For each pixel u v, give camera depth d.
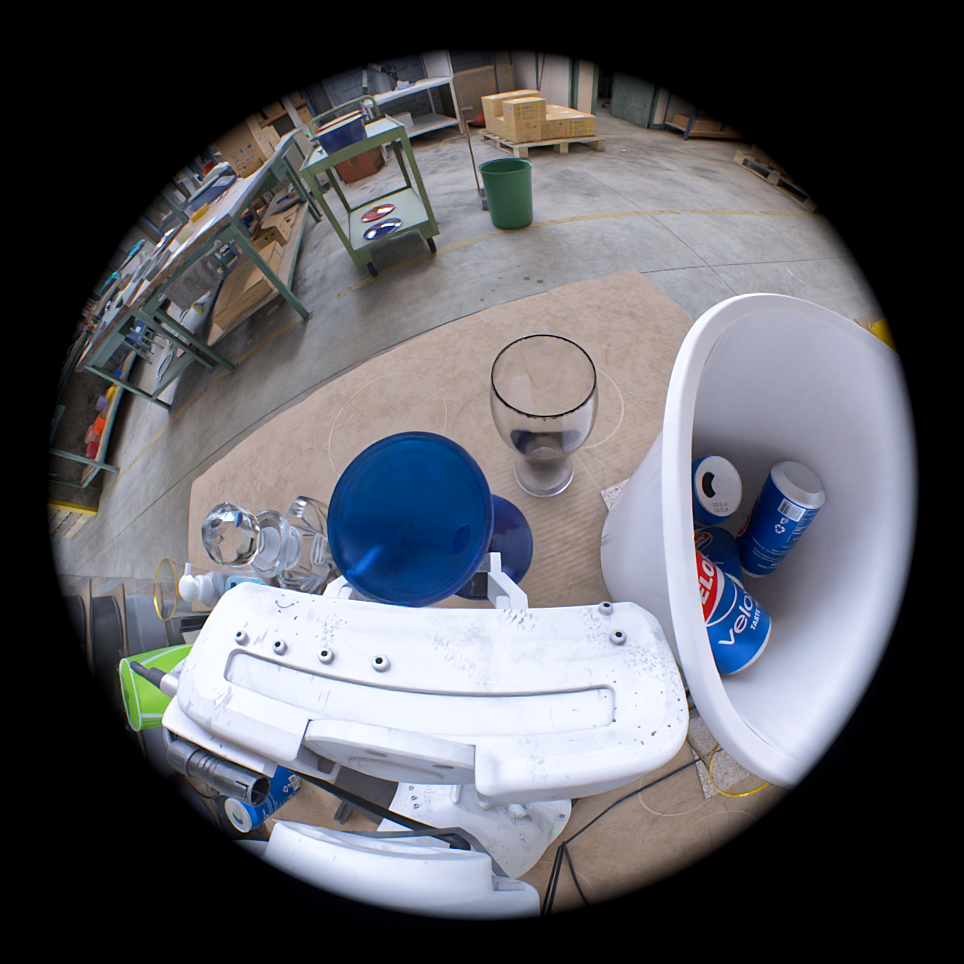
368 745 0.055
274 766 0.062
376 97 1.935
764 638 0.140
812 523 0.191
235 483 0.485
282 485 0.451
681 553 0.089
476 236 1.505
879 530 0.117
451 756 0.060
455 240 1.522
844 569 0.143
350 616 0.109
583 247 1.358
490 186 1.196
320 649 0.091
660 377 0.388
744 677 0.154
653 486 0.150
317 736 0.058
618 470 0.362
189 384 1.730
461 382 0.444
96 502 1.761
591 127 1.640
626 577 0.208
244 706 0.065
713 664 0.079
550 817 0.213
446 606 0.354
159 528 1.401
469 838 0.064
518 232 1.465
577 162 1.750
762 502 0.212
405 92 1.723
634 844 0.212
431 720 0.076
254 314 1.746
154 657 0.181
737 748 0.063
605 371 0.406
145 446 1.710
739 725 0.068
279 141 1.585
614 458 0.367
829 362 0.120
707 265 1.223
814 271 1.108
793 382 0.155
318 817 0.279
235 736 0.056
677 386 0.105
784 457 0.213
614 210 1.449
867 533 0.127
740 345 0.141
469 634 0.105
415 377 0.466
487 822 0.182
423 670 0.091
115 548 1.512
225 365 1.510
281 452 0.478
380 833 0.062
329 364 1.387
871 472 0.123
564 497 0.365
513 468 0.386
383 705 0.080
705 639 0.082
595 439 0.378
